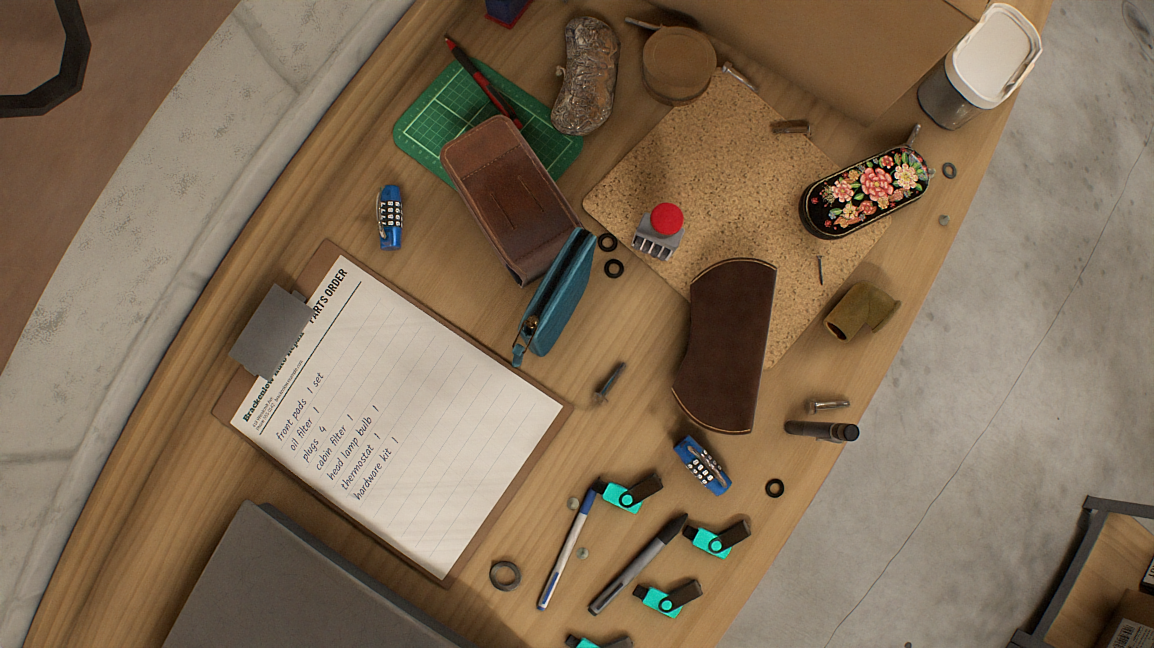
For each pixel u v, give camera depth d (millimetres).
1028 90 1596
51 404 461
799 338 667
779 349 664
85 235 407
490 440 654
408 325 664
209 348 639
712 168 681
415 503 649
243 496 653
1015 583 1473
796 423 624
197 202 512
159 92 372
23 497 474
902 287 672
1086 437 1507
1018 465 1502
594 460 657
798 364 665
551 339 586
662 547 639
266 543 584
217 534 649
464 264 674
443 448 654
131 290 492
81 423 513
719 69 692
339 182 683
